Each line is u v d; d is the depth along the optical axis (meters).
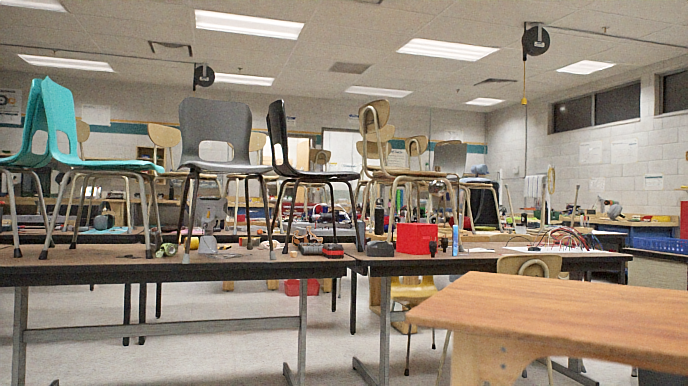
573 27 4.906
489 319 1.049
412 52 5.864
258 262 1.905
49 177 6.906
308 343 3.152
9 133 7.271
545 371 2.736
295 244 2.471
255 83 7.686
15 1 4.567
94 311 3.859
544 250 2.573
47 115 1.849
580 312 1.136
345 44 5.622
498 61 6.162
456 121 9.488
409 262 2.094
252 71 6.952
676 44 5.351
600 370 2.773
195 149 2.209
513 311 1.130
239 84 7.792
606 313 1.132
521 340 0.964
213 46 5.813
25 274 1.699
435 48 5.687
